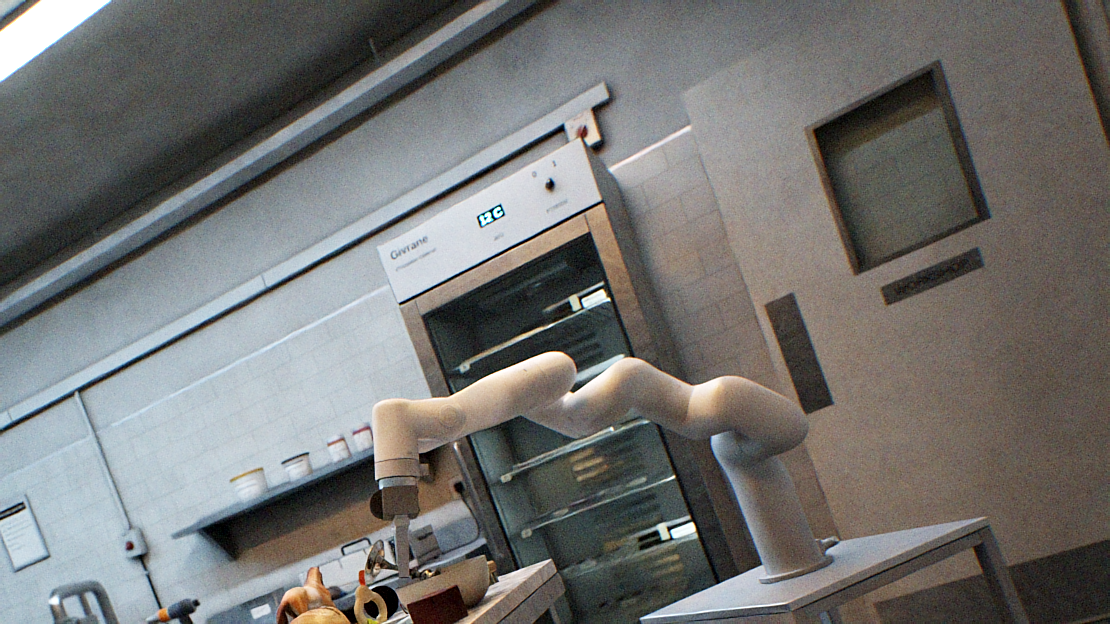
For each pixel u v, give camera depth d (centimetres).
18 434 530.8
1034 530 364.3
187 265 479.6
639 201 403.4
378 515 181.3
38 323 515.2
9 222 452.6
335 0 380.4
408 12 410.4
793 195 372.8
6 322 513.9
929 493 372.4
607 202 346.6
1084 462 357.2
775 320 379.9
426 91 427.1
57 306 509.4
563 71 407.1
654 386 197.1
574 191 338.5
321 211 451.4
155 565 512.2
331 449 445.9
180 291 483.1
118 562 520.1
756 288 380.6
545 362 192.0
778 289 378.4
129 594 520.8
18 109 368.8
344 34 406.4
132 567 517.5
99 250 471.1
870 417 374.7
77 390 513.1
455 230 354.4
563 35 405.3
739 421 194.0
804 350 378.3
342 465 437.3
